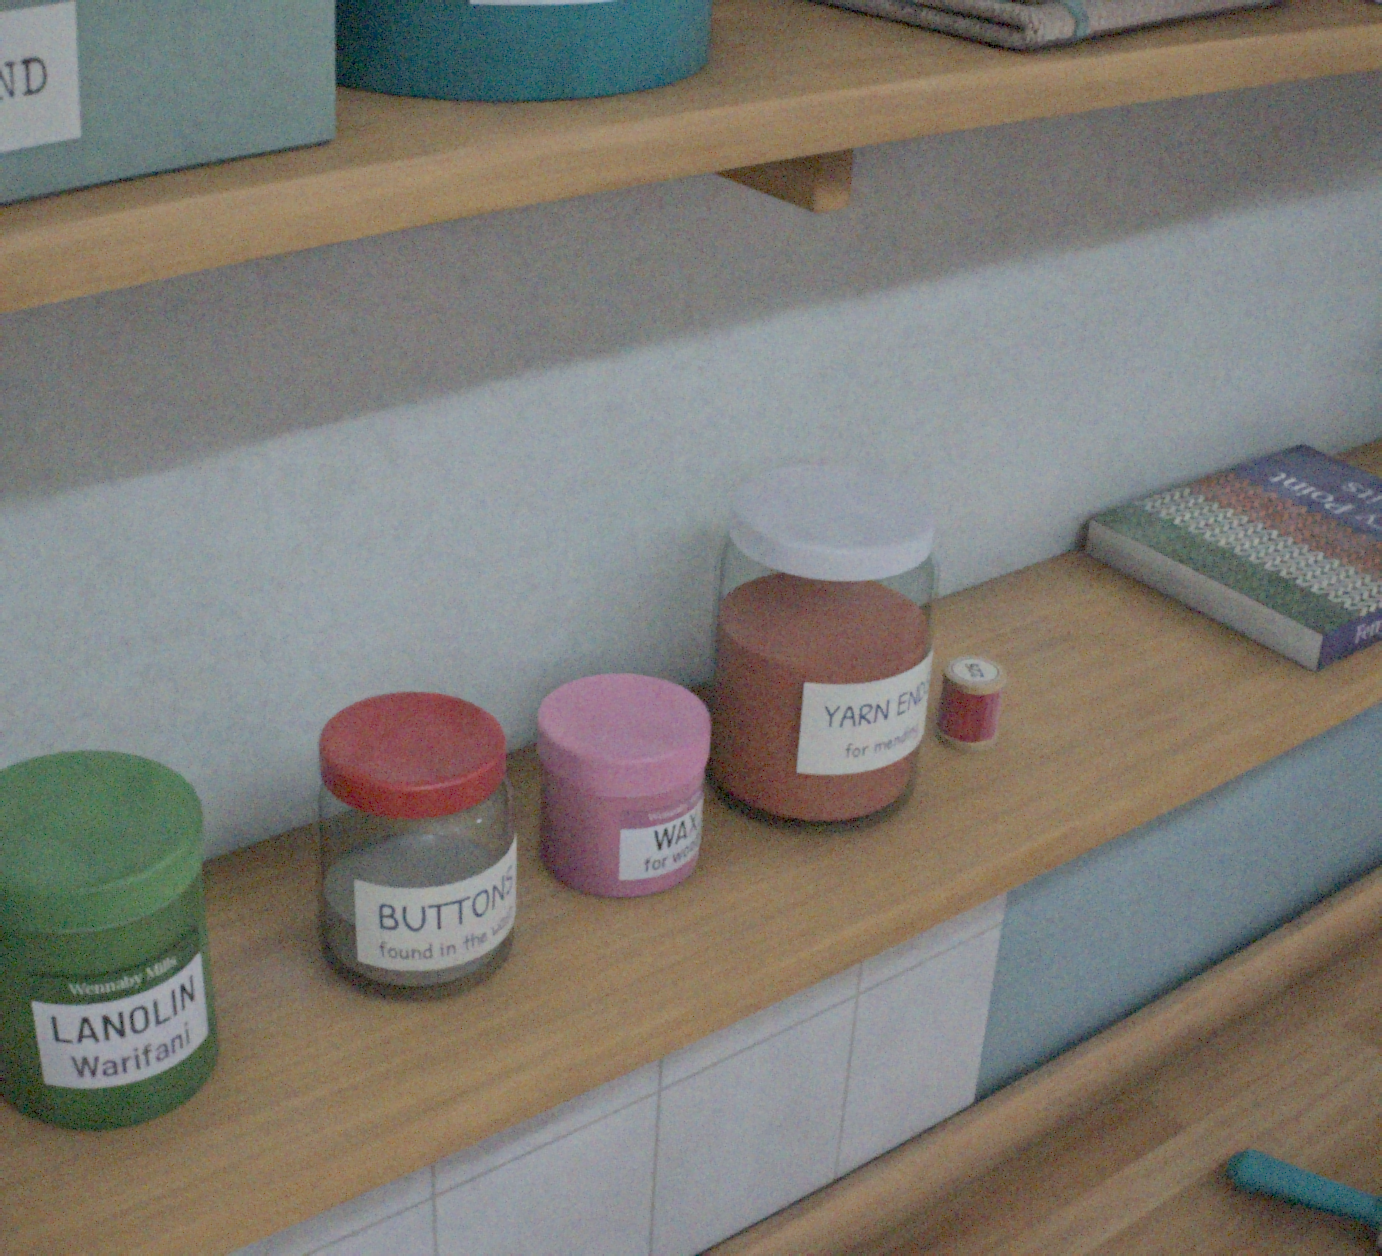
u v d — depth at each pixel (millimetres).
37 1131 758
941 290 1075
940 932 1293
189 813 753
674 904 909
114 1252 707
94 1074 747
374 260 853
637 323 956
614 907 905
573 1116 1140
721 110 673
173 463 831
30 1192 730
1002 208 1079
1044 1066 1442
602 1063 828
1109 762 1026
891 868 939
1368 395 1388
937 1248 1366
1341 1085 1522
